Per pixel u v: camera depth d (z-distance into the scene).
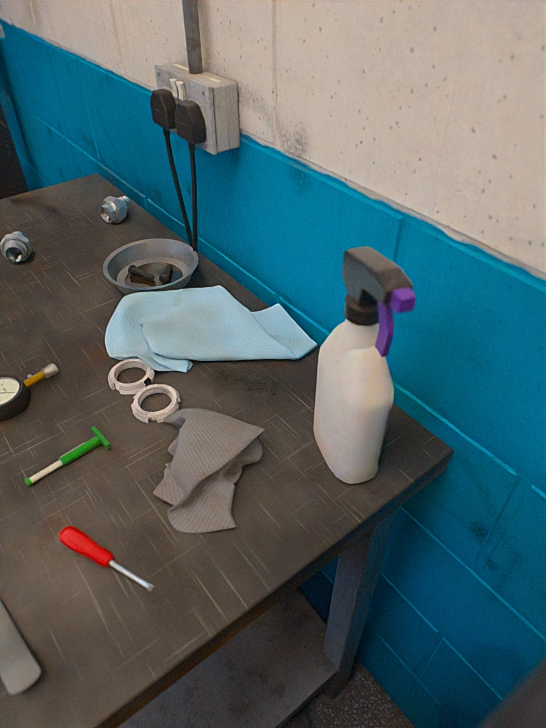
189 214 0.973
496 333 0.530
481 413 0.593
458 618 0.818
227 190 0.829
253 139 0.724
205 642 0.457
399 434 0.627
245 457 0.579
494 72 0.421
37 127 1.535
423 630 0.930
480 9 0.409
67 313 0.804
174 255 0.890
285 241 0.761
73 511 0.552
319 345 0.748
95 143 1.210
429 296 0.582
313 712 1.186
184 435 0.566
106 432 0.631
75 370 0.710
